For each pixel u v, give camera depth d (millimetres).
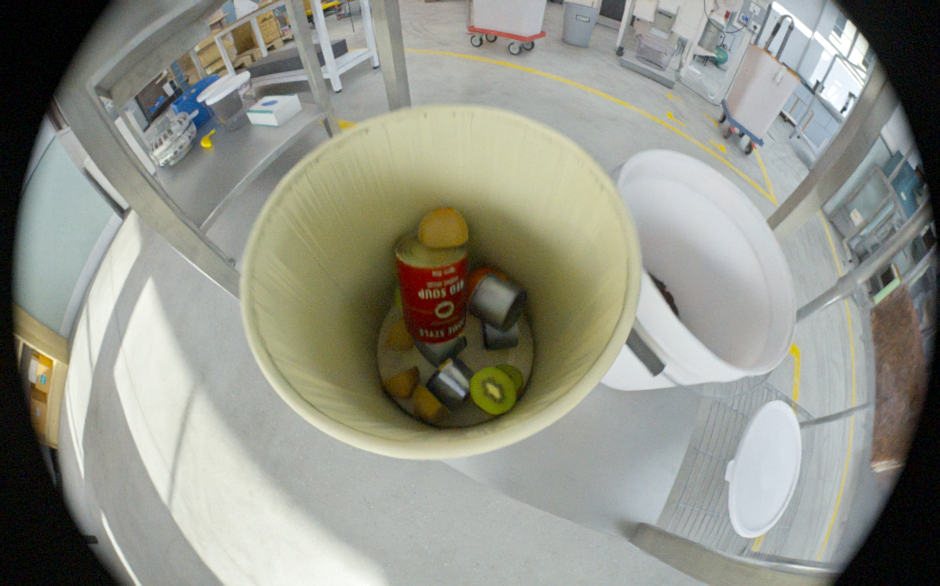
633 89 1346
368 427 134
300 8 433
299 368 155
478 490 498
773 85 690
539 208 274
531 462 359
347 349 300
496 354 422
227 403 539
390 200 296
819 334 621
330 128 844
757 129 986
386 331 435
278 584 321
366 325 382
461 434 162
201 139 827
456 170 283
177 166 747
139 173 152
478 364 415
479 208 330
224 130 822
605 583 368
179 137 674
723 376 190
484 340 378
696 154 1058
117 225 872
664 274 447
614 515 312
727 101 1171
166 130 594
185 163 744
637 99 1273
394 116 213
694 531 399
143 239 813
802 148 1748
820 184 177
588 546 425
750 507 287
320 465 502
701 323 374
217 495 412
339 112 1116
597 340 158
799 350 599
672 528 417
